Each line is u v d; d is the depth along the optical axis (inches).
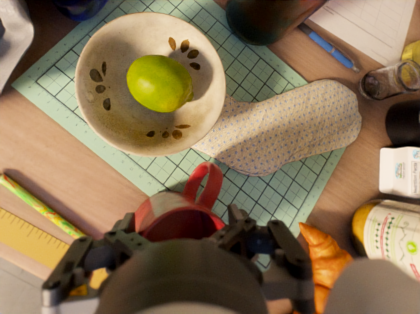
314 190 14.23
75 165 11.89
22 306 38.47
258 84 14.71
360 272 3.28
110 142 10.32
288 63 15.59
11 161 11.35
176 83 10.73
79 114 12.24
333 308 3.27
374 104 16.46
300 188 14.06
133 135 11.17
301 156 14.12
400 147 15.86
